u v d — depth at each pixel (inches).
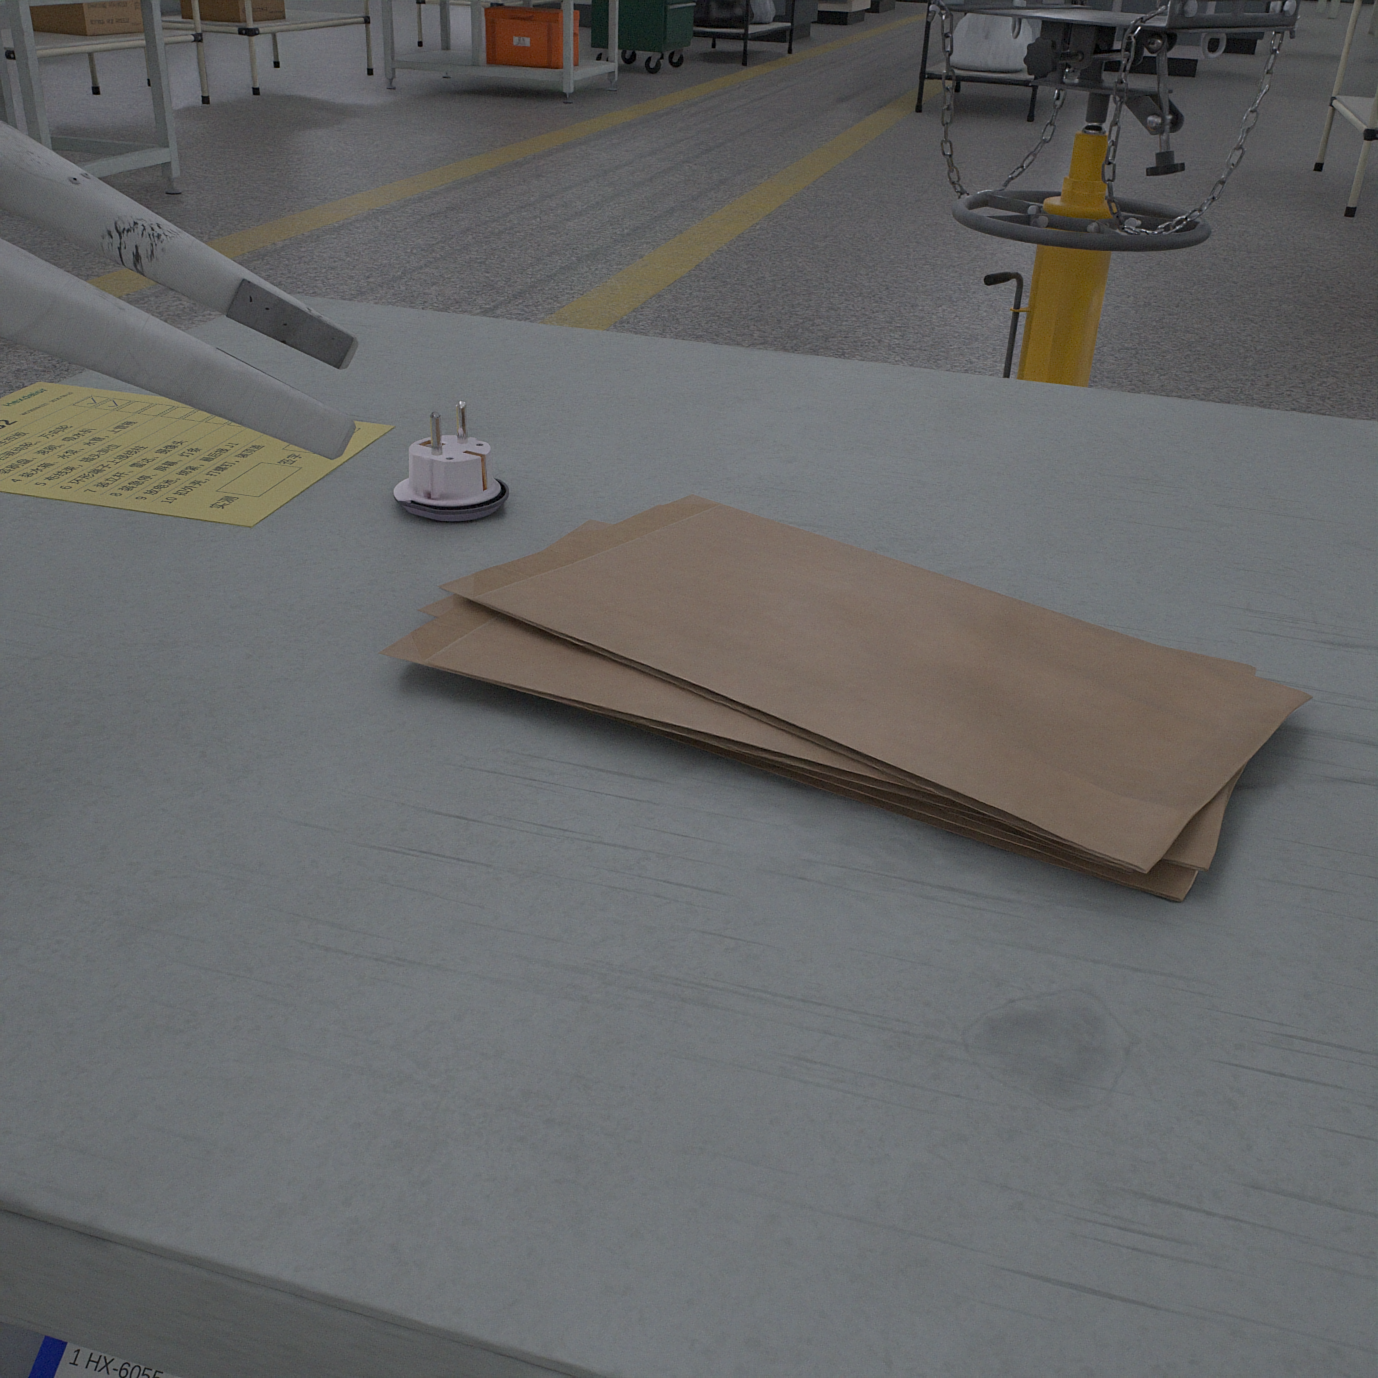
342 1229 11.60
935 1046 13.79
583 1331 10.86
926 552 24.67
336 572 22.90
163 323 13.45
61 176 15.97
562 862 16.19
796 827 17.02
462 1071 13.22
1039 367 78.25
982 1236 11.81
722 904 15.63
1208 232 73.16
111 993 13.96
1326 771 18.69
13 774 17.31
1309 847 17.10
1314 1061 13.83
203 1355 11.94
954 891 16.02
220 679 19.62
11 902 15.14
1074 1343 10.95
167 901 15.26
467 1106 12.84
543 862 16.18
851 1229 11.81
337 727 18.62
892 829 17.07
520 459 27.95
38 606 21.37
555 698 18.65
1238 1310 11.27
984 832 16.87
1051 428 31.14
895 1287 11.33
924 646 20.04
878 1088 13.26
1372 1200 12.32
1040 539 25.42
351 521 24.80
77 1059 13.15
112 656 20.08
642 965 14.67
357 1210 11.77
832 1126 12.82
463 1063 13.32
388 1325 11.07
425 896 15.53
